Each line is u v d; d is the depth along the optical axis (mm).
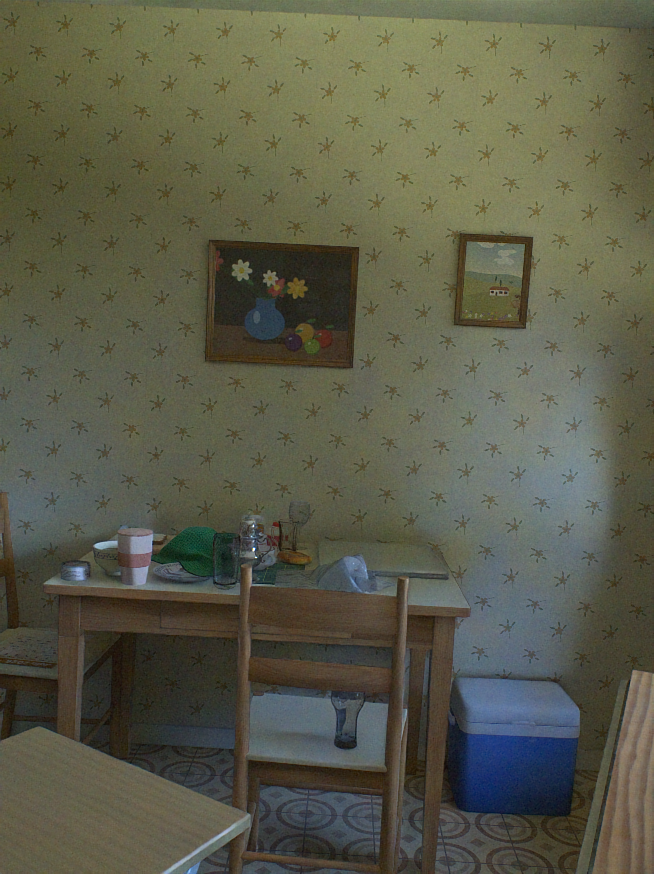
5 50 2703
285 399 2768
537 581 2796
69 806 1224
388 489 2783
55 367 2776
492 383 2750
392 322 2742
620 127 2681
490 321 2723
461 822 2454
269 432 2777
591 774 2806
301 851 2261
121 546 2096
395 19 2671
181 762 2738
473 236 2687
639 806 1047
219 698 2848
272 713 2060
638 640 2803
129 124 2712
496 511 2781
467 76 2679
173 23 2686
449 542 2792
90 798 1249
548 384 2746
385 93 2688
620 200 2698
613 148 2686
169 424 2782
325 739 1927
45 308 2762
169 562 2375
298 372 2760
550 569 2792
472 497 2779
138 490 2801
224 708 2850
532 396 2750
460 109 2687
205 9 2680
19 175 2732
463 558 2795
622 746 1223
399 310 2739
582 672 2815
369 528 2794
